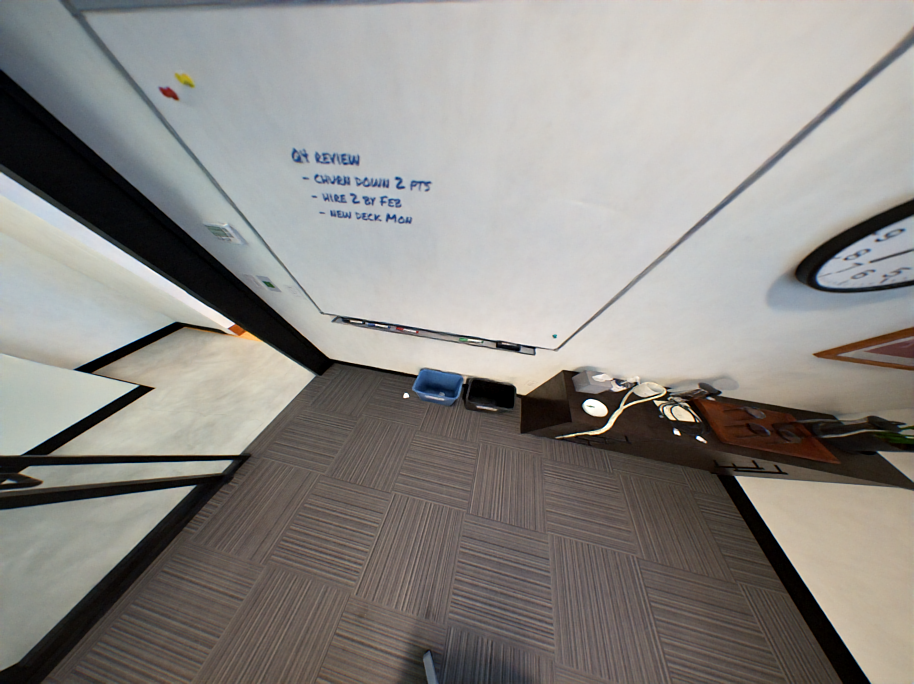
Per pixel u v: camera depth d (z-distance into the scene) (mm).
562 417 1040
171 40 375
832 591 909
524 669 832
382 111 400
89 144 587
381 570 1013
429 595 962
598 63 308
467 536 1116
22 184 543
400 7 301
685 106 326
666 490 1309
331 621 899
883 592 813
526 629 902
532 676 821
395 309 979
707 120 333
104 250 1319
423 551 1067
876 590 826
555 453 1449
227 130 480
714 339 751
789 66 281
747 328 680
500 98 356
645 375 1060
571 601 965
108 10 359
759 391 979
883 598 810
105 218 648
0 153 495
